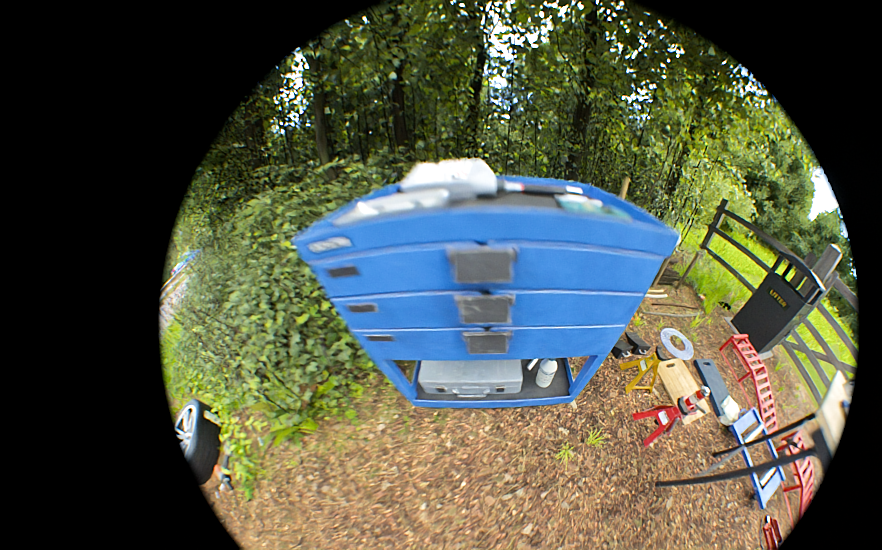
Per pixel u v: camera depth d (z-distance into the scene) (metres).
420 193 0.383
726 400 0.864
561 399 0.814
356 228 0.241
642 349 1.169
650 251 0.302
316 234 0.230
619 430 0.875
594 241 0.291
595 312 0.412
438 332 0.429
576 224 0.270
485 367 0.797
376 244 0.266
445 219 0.254
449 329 0.425
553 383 0.886
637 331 1.362
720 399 0.898
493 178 0.410
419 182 0.391
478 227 0.268
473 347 0.434
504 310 0.362
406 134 1.404
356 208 0.356
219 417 0.479
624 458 0.772
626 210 0.422
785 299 0.833
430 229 0.263
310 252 0.250
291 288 0.691
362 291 0.329
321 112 0.737
